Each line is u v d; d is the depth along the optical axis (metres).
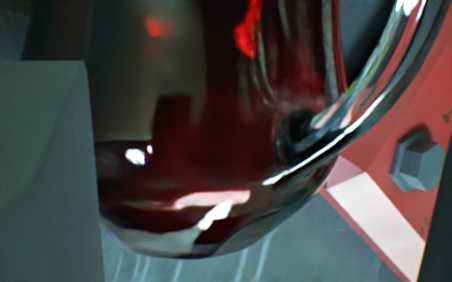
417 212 0.224
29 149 0.051
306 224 0.230
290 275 0.230
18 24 0.163
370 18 0.227
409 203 0.221
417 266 0.238
